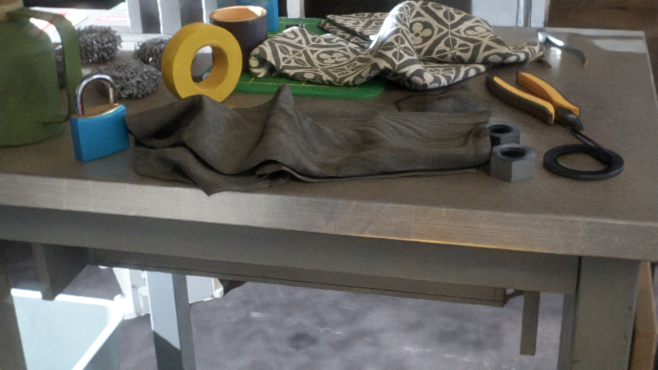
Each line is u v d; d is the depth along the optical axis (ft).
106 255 2.817
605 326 2.222
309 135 2.382
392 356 6.292
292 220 2.223
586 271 2.174
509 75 2.906
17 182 2.364
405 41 2.795
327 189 2.210
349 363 6.235
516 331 6.513
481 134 2.336
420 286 2.608
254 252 2.381
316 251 2.337
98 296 7.077
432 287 2.601
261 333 6.578
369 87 2.812
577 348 2.264
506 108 2.652
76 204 2.350
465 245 2.149
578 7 14.063
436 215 2.130
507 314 6.706
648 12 13.718
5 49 2.393
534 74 2.908
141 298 6.642
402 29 2.834
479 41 2.896
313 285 2.689
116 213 2.334
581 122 2.480
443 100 2.718
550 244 2.094
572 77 2.873
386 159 2.247
